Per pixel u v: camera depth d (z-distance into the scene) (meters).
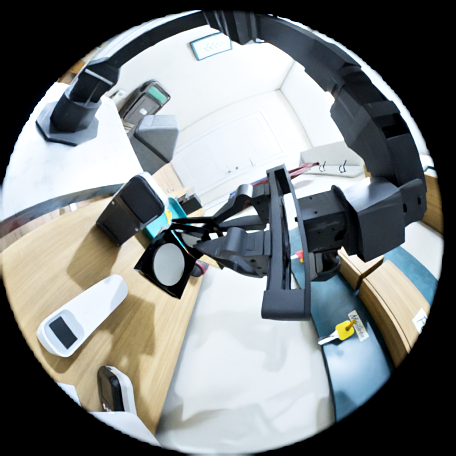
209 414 0.060
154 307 0.187
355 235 0.061
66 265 0.082
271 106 1.594
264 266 0.087
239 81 1.045
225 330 0.210
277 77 0.986
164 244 0.157
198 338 0.213
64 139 0.092
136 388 0.066
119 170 0.267
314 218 0.074
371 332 0.057
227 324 0.221
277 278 0.062
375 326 0.058
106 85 0.084
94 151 0.187
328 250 0.093
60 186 0.106
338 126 0.066
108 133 0.232
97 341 0.074
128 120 0.840
